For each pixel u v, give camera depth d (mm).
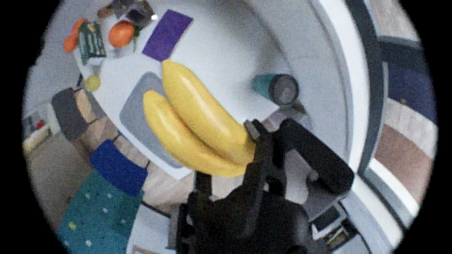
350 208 417
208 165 114
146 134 418
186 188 1586
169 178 1467
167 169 504
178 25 272
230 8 285
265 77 294
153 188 1531
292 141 61
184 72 86
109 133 1071
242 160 108
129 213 952
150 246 1003
